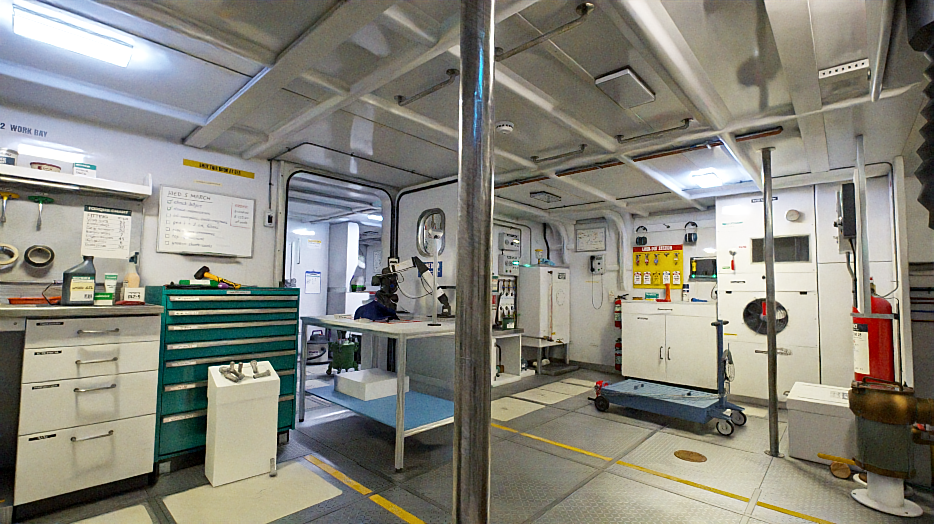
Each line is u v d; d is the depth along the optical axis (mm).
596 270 5255
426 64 1732
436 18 1435
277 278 3012
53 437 1766
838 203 2663
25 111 2124
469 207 515
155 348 2043
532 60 1690
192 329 2262
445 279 3346
